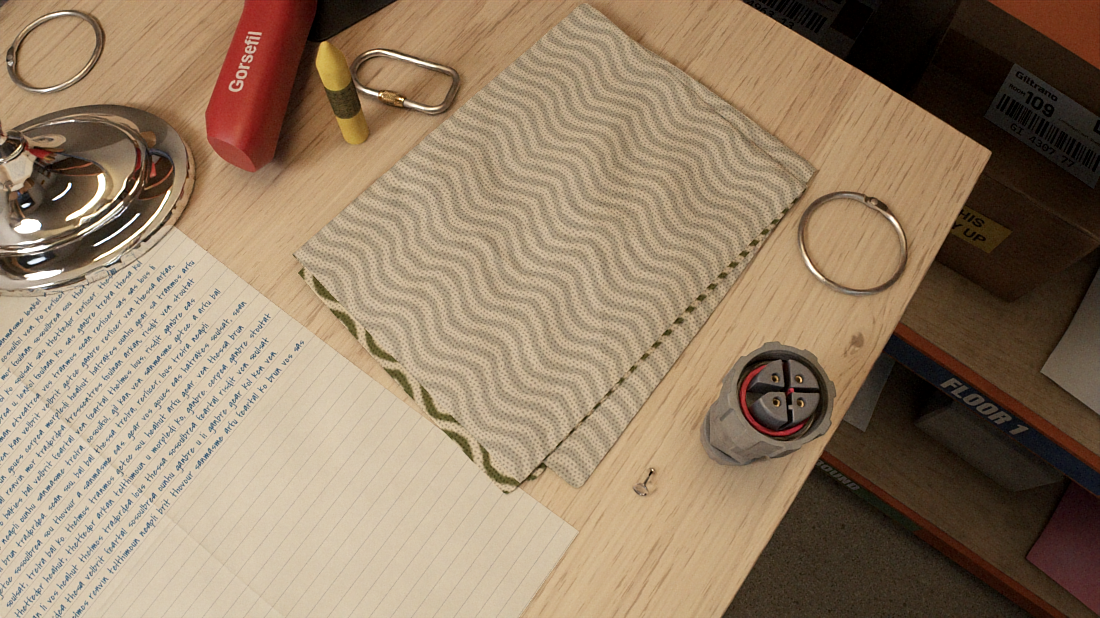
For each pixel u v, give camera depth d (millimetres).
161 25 433
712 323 382
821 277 388
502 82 414
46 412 357
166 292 379
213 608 331
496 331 372
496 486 352
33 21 428
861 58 851
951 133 423
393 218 389
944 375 750
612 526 348
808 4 773
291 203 397
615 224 388
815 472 1257
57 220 364
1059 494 1113
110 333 371
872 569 1208
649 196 394
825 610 1186
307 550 341
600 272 381
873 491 1111
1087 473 722
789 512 1235
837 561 1211
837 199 406
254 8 381
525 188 398
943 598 1194
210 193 398
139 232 378
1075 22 393
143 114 401
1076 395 721
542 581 339
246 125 358
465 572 340
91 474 348
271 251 388
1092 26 388
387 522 346
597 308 377
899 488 1112
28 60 424
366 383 367
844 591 1196
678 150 407
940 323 749
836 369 375
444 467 355
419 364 366
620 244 384
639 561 344
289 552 340
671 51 434
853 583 1200
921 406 1154
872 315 385
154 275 382
